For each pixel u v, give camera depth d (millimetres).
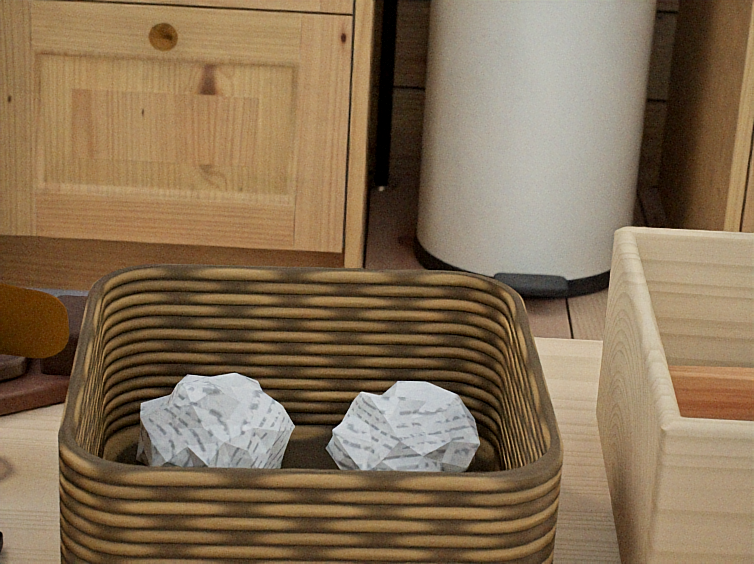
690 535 751
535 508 721
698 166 2588
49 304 781
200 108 2327
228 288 874
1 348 796
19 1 2279
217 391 835
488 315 878
